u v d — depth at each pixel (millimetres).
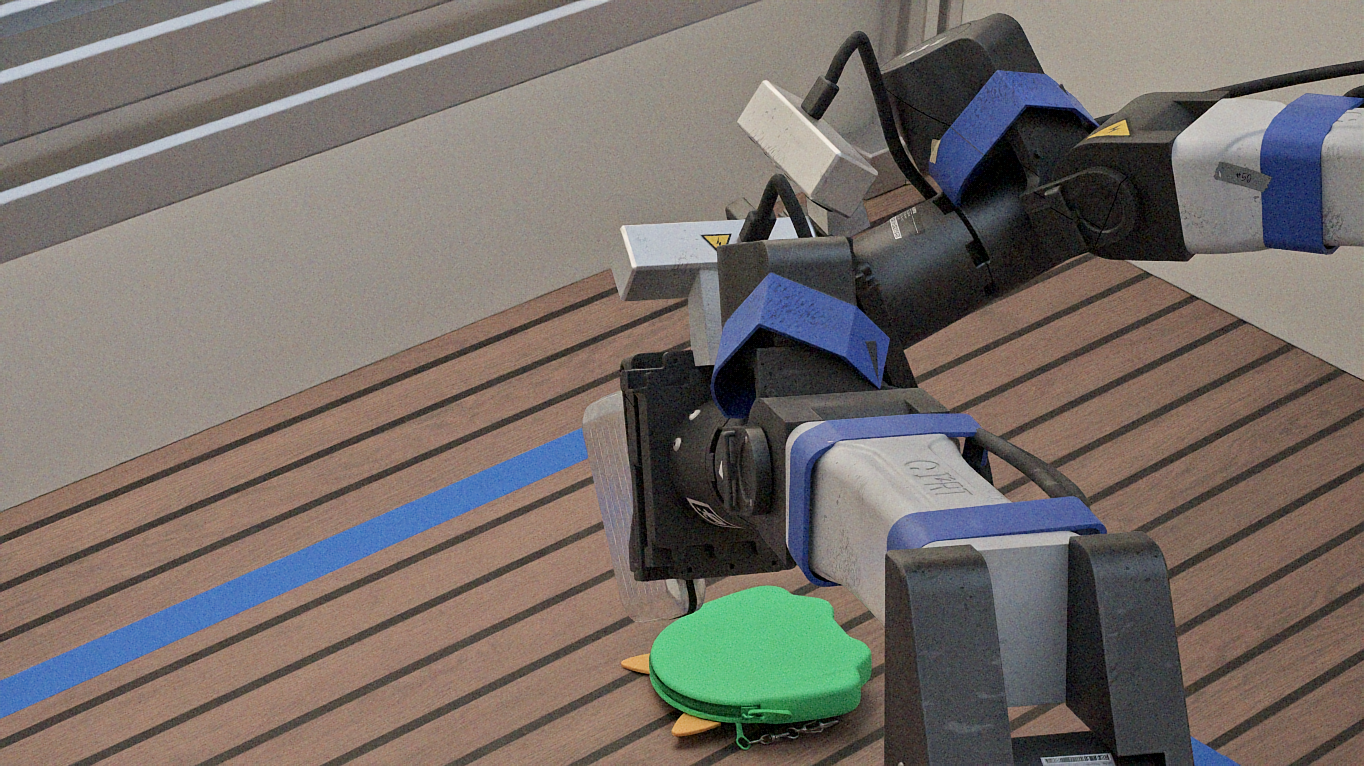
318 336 2028
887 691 1086
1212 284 2191
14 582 1845
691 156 2205
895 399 1283
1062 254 1491
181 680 1775
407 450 1986
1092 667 1076
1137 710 1062
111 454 1947
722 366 1341
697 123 2195
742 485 1299
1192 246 1462
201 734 1735
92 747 1720
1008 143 1525
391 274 2050
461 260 2089
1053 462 2015
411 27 686
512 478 1966
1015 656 1098
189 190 650
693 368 1446
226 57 642
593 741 1748
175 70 634
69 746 1720
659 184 2194
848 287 1332
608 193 2162
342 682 1781
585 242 2166
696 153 2207
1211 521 1967
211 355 1970
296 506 1927
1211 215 1450
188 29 632
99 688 1765
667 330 2128
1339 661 1849
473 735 1747
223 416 1999
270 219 1958
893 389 1302
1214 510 1978
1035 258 1528
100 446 1938
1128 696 1062
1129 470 2011
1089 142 1469
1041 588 1094
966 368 2107
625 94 2133
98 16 630
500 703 1773
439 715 1760
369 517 1921
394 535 1906
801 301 1324
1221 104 1480
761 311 1315
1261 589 1907
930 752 1046
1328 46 2053
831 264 1331
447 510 1932
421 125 2014
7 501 1905
